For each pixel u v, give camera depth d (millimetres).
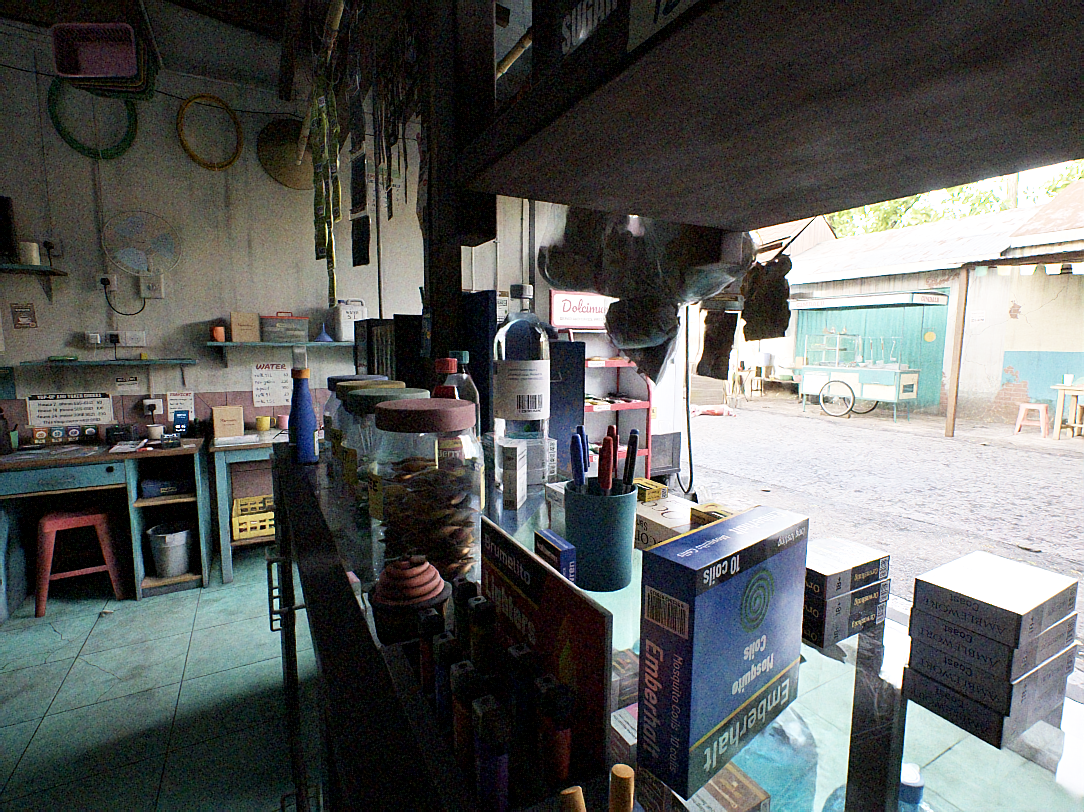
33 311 2716
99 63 2308
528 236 4034
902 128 237
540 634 316
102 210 2805
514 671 291
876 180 313
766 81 195
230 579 2843
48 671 2079
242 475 3260
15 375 2710
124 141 2776
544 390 788
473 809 241
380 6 1742
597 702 264
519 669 284
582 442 536
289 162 3102
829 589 401
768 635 312
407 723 300
